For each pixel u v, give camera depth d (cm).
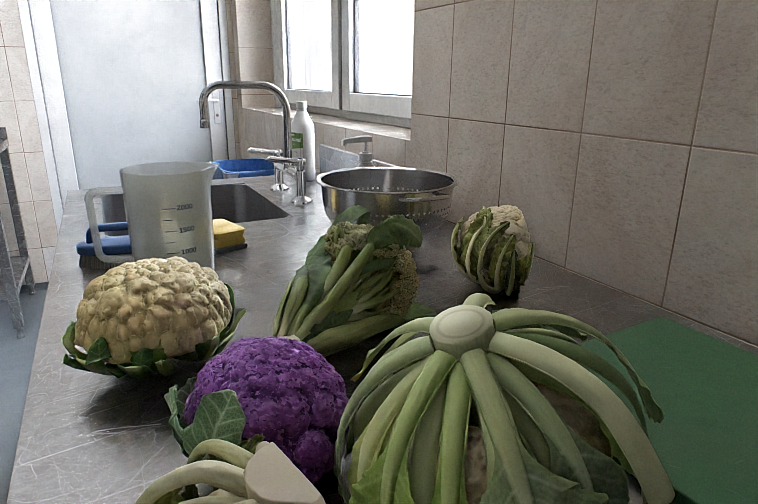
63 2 276.4
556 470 30.9
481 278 80.8
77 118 293.9
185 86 314.9
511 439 30.7
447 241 112.3
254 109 299.6
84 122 296.0
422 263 98.6
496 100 117.2
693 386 56.6
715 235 78.3
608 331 72.4
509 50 111.5
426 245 109.4
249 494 26.2
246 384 39.8
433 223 99.6
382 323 63.2
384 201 94.0
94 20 284.9
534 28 104.5
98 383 58.8
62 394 56.6
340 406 42.7
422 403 33.9
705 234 79.6
